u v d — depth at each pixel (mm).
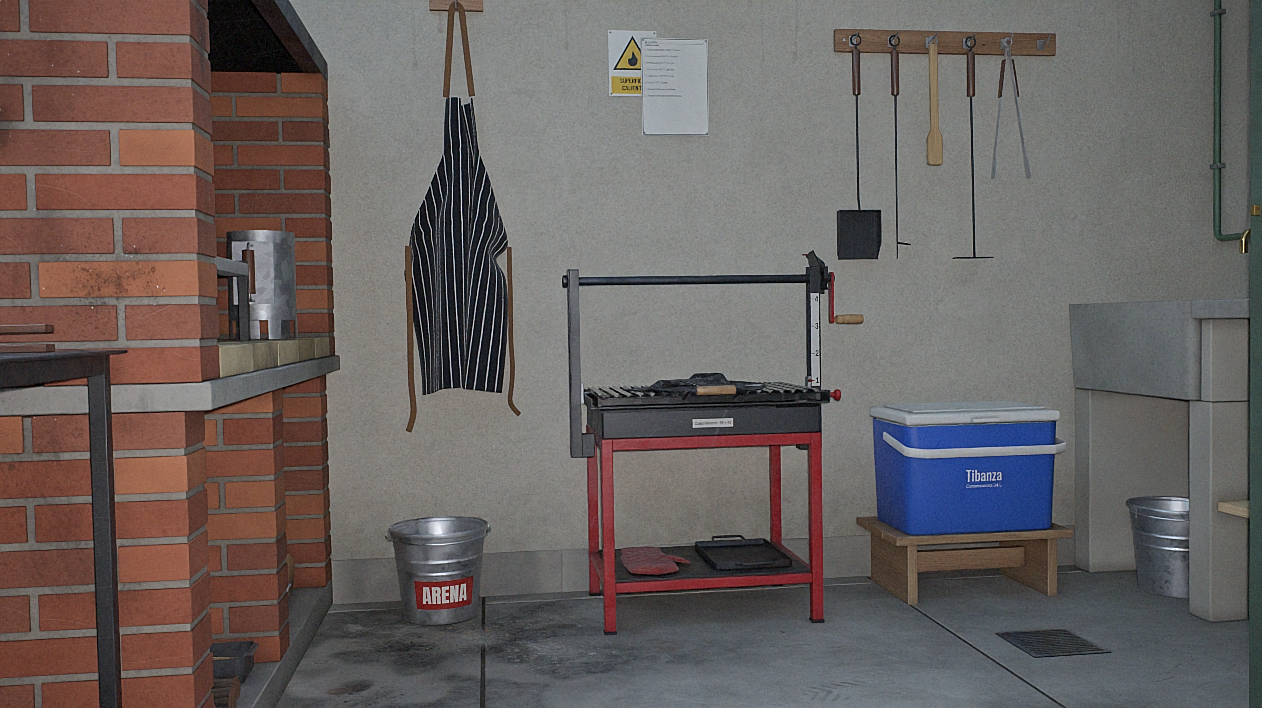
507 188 3222
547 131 3233
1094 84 3477
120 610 1676
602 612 3037
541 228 3241
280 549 2417
